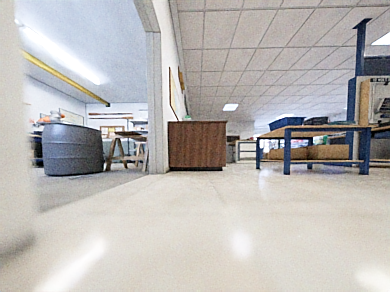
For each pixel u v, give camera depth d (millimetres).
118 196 510
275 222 302
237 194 529
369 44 2120
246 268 178
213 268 178
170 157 1385
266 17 1702
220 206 402
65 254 205
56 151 1026
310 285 154
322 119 1139
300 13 1655
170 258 196
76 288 152
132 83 2738
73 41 1742
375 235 251
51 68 2256
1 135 195
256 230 270
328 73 2856
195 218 324
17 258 198
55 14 1412
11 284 157
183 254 204
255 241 235
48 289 151
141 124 3724
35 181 841
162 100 1136
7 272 174
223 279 162
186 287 152
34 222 234
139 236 251
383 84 1690
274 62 2515
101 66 2222
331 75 2927
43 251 212
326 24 1796
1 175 195
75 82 2679
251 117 6026
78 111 3498
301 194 525
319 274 168
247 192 558
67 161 1059
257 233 259
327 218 320
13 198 207
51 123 1025
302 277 164
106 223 301
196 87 3404
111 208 390
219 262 188
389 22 1772
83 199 475
